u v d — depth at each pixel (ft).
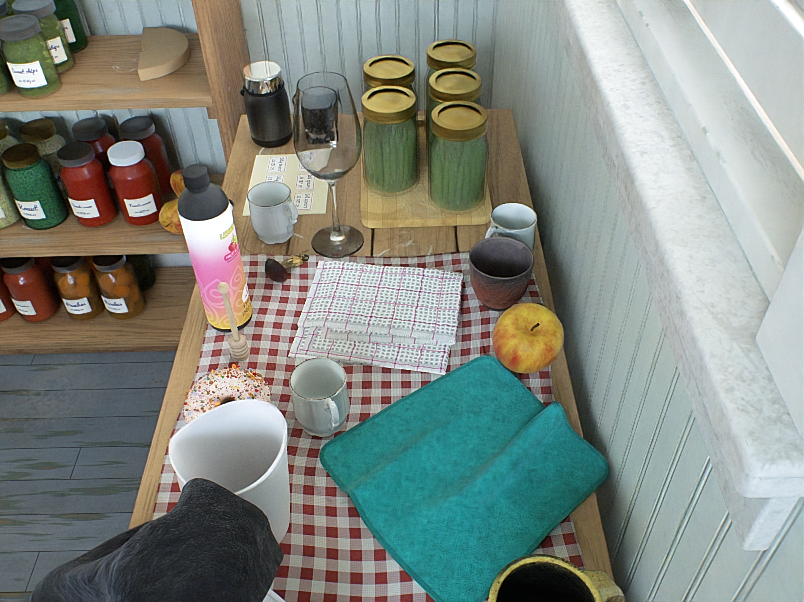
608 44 2.166
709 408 1.311
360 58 5.519
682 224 1.578
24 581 4.867
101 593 1.842
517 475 2.458
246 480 2.411
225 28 4.722
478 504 2.380
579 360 2.983
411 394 2.727
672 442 1.939
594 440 2.767
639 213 1.681
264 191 3.344
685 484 1.853
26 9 4.585
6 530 5.129
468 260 2.935
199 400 2.616
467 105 3.275
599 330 2.658
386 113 3.230
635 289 2.225
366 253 3.305
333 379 2.639
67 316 6.306
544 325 2.674
